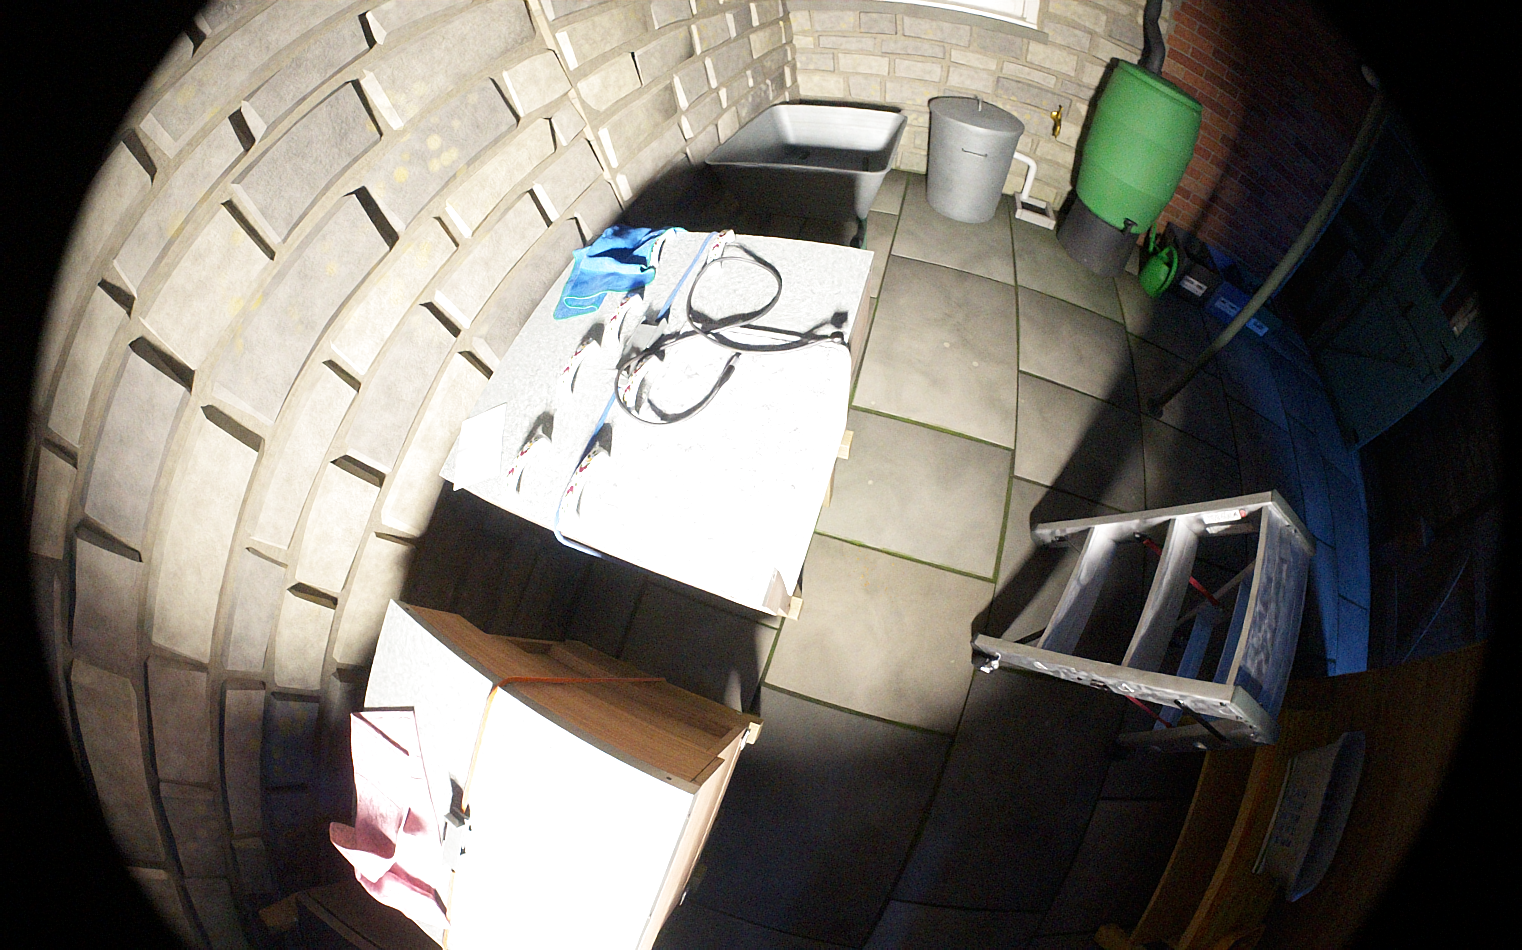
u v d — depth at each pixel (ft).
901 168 6.440
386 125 1.052
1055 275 5.150
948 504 4.159
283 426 1.191
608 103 2.360
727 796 3.403
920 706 3.503
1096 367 4.504
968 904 2.601
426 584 2.344
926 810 3.123
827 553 4.148
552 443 1.597
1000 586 3.789
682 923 2.860
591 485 1.501
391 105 0.984
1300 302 4.477
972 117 4.021
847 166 4.801
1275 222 2.679
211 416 0.736
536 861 1.006
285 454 1.205
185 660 0.550
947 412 4.528
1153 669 1.817
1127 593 3.503
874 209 6.025
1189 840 1.797
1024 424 4.358
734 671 3.848
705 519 1.382
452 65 1.138
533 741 1.182
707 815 1.997
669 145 3.285
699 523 1.380
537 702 1.317
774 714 3.658
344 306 1.351
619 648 4.065
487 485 1.575
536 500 1.512
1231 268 4.154
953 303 5.095
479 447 1.651
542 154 2.147
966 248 5.489
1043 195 5.606
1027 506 4.029
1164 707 2.265
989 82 4.103
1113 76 2.472
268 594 1.155
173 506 0.558
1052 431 4.281
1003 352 4.732
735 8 2.942
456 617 1.825
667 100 2.941
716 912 2.909
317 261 1.063
